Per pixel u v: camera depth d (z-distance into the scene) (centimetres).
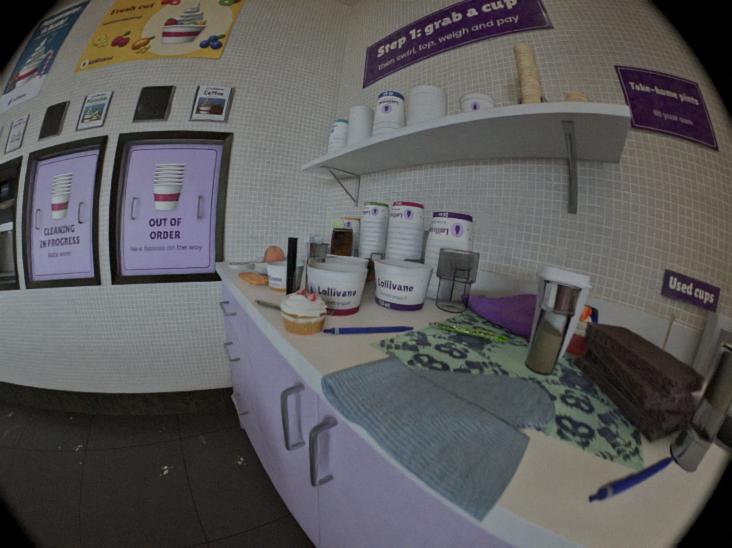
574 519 5.5
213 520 52.2
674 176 15.7
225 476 74.9
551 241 46.3
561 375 22.0
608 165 30.5
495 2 33.2
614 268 33.7
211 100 78.0
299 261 86.4
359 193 101.2
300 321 30.1
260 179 102.1
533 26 29.4
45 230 48.7
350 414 17.0
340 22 90.5
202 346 105.7
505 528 7.7
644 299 27.4
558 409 16.1
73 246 61.4
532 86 31.1
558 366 24.3
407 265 54.7
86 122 46.0
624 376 13.0
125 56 42.8
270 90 90.2
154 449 73.7
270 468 65.7
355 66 94.2
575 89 30.2
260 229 108.4
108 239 70.0
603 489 5.9
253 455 90.9
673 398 6.4
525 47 28.1
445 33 53.2
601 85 23.6
